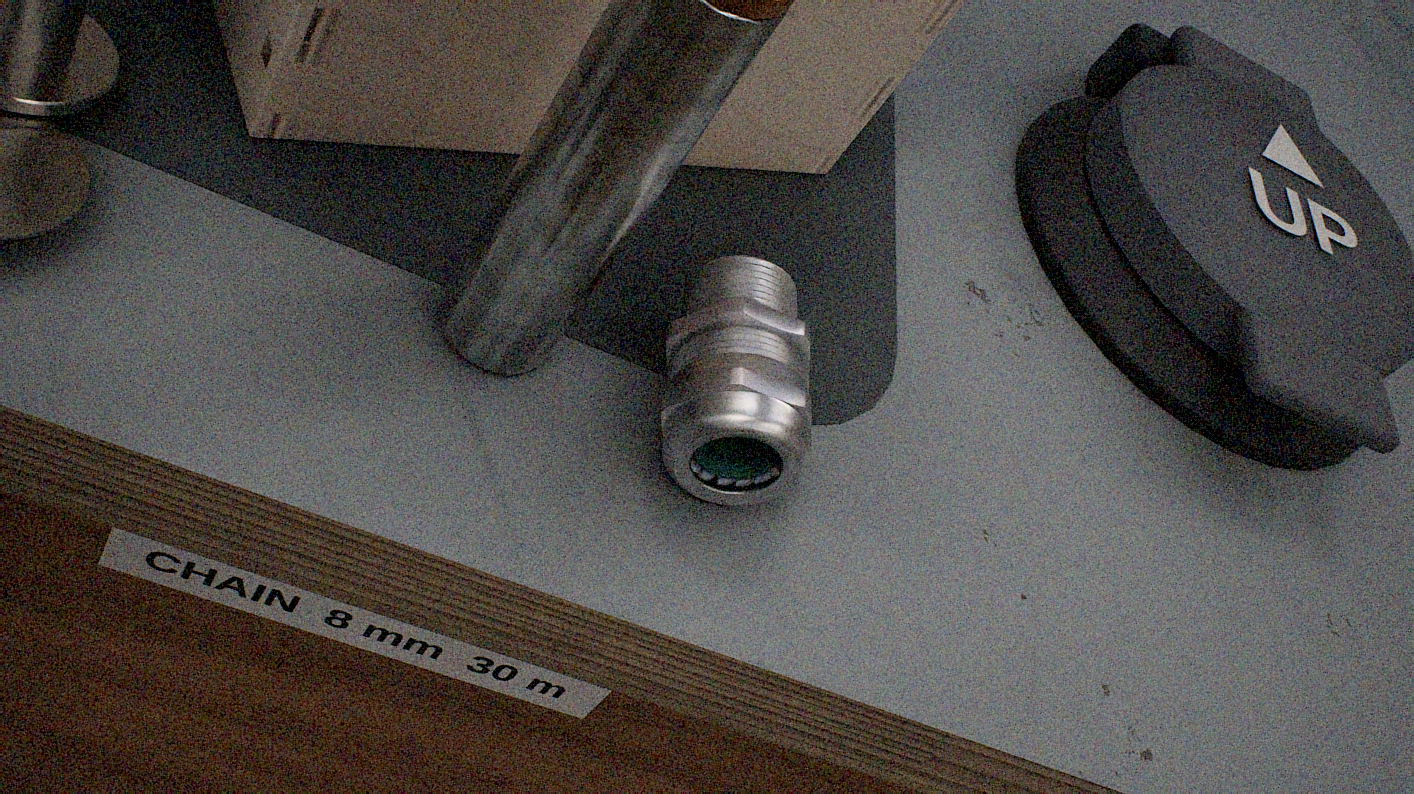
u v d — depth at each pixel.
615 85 0.190
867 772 0.360
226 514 0.207
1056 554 0.277
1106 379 0.317
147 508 0.207
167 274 0.215
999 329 0.309
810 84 0.279
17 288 0.202
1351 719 0.292
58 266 0.207
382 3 0.222
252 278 0.222
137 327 0.208
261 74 0.231
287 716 0.470
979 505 0.274
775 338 0.237
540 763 0.482
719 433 0.225
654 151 0.196
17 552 0.408
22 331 0.199
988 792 0.254
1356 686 0.299
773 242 0.288
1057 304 0.325
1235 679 0.282
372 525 0.208
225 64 0.244
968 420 0.287
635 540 0.230
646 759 0.474
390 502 0.212
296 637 0.431
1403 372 0.385
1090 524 0.287
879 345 0.286
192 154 0.230
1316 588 0.312
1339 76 0.479
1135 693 0.266
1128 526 0.292
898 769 0.250
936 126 0.342
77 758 0.507
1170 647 0.278
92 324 0.205
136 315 0.209
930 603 0.254
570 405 0.239
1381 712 0.298
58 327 0.202
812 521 0.251
